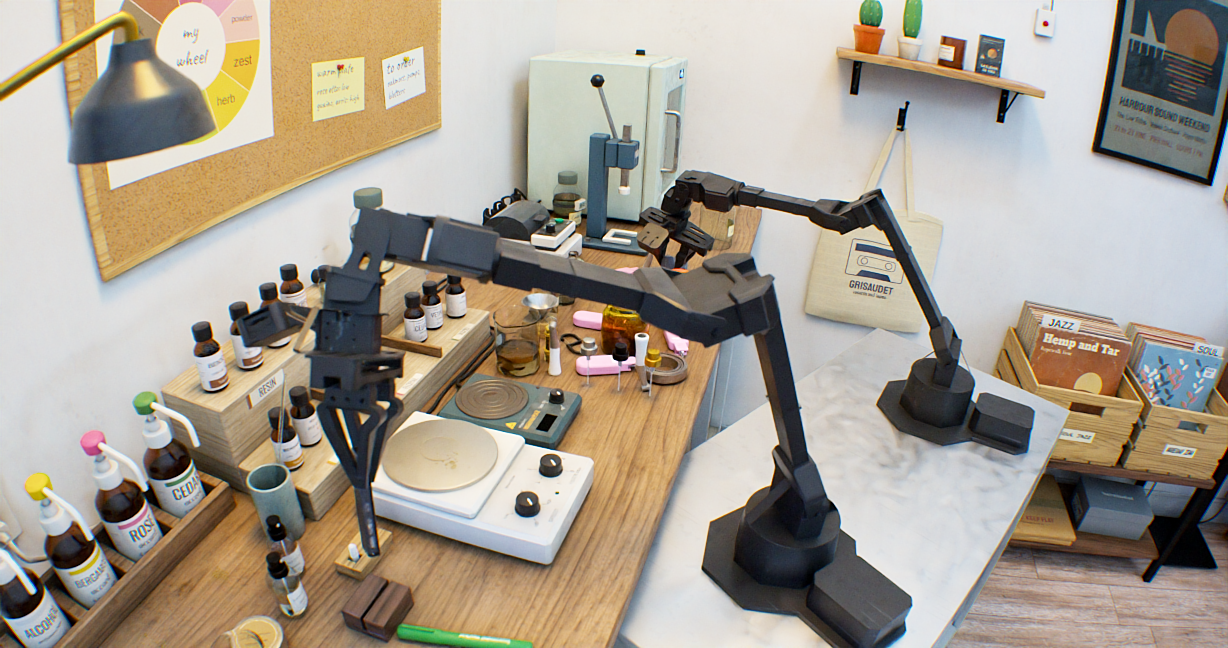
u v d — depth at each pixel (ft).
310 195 3.363
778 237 6.501
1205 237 5.105
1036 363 5.516
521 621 2.165
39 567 1.888
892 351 4.565
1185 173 4.876
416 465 2.544
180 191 2.431
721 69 5.917
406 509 2.456
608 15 5.947
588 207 5.173
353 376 1.554
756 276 2.174
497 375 3.556
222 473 2.575
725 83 5.968
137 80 1.196
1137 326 5.505
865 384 4.165
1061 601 5.528
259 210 2.999
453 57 4.477
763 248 6.593
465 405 3.128
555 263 1.955
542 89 5.351
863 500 3.188
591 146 4.945
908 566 2.776
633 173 5.482
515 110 5.674
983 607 5.576
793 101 5.872
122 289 2.256
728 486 3.277
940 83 5.401
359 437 1.692
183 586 2.080
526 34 5.534
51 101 1.733
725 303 2.007
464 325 3.682
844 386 4.136
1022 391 4.133
